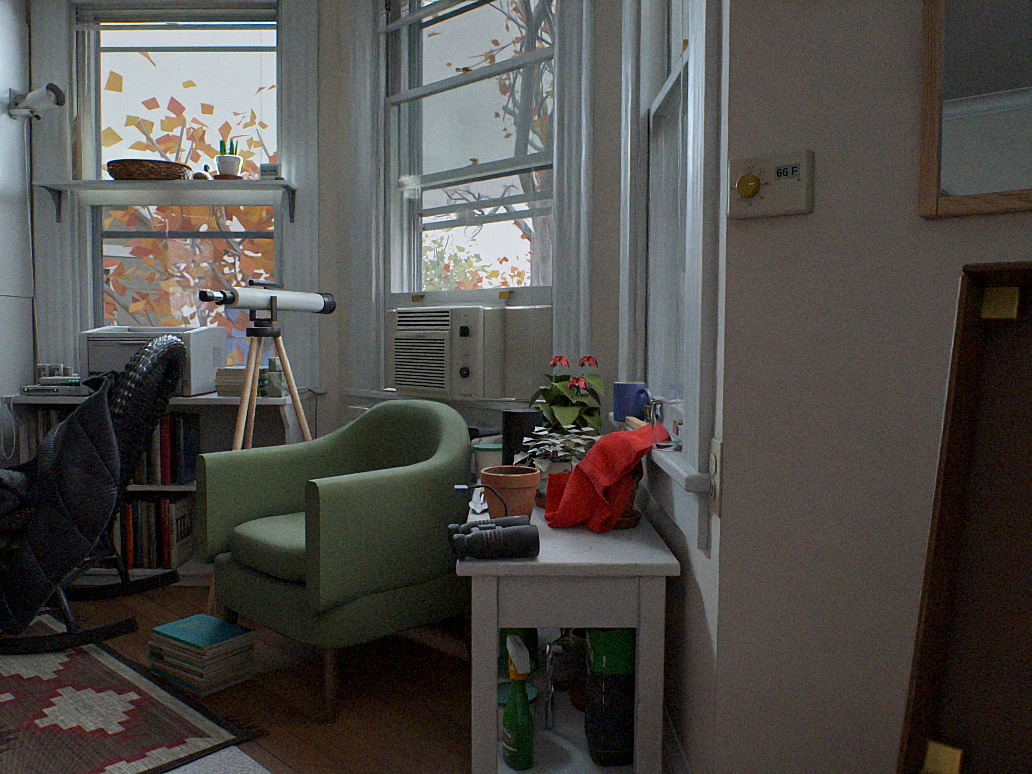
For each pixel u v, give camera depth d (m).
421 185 3.094
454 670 2.346
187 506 3.209
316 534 1.919
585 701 1.663
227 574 2.247
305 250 3.319
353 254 3.230
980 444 0.676
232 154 3.245
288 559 2.041
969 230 1.003
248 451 2.399
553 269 2.587
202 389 3.062
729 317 1.236
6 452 3.144
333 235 3.335
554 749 1.614
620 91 2.343
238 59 3.380
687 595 1.490
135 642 2.525
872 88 1.075
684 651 1.511
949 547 0.649
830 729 1.151
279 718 2.038
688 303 1.416
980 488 0.669
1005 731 0.620
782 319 1.177
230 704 2.111
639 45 2.122
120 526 3.101
